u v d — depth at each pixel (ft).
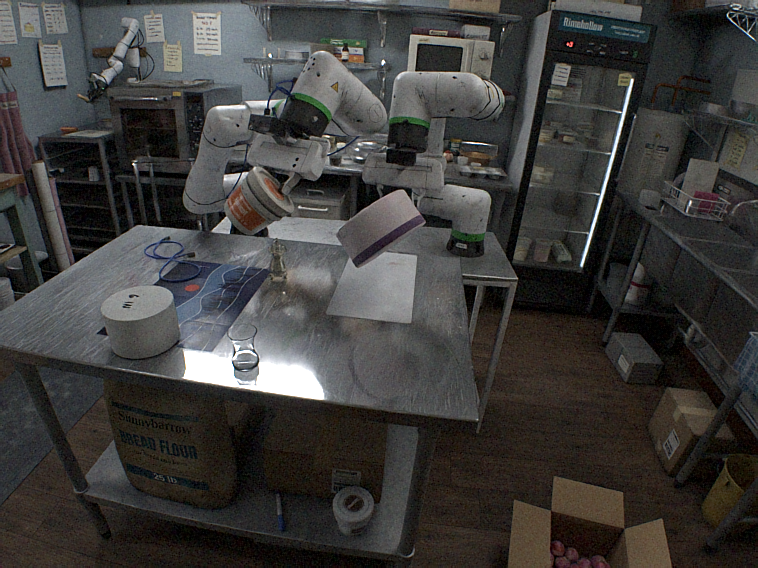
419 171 3.472
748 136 6.874
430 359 3.196
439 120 4.794
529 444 6.264
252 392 2.781
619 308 8.134
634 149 8.576
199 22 9.458
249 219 2.811
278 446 4.063
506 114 9.703
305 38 9.425
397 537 3.975
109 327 2.847
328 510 4.186
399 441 5.046
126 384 3.666
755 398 4.067
